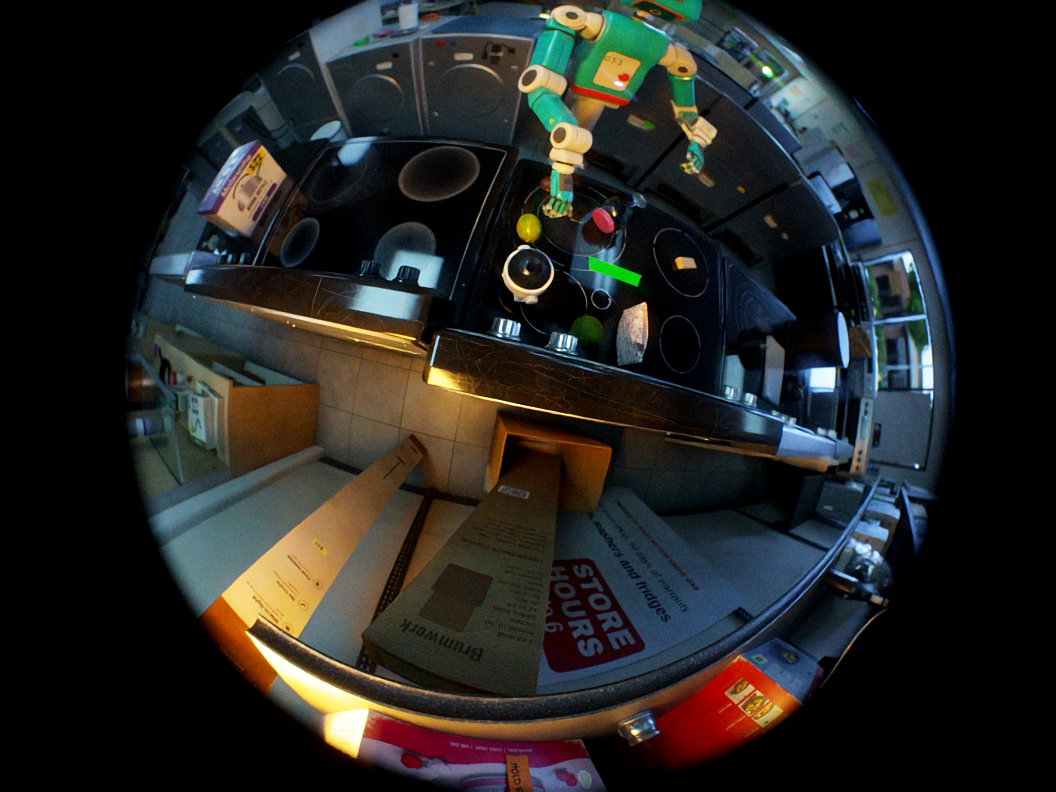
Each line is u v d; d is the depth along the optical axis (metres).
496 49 0.608
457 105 1.061
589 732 0.083
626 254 0.647
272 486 0.689
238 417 0.557
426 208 0.543
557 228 0.610
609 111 0.996
